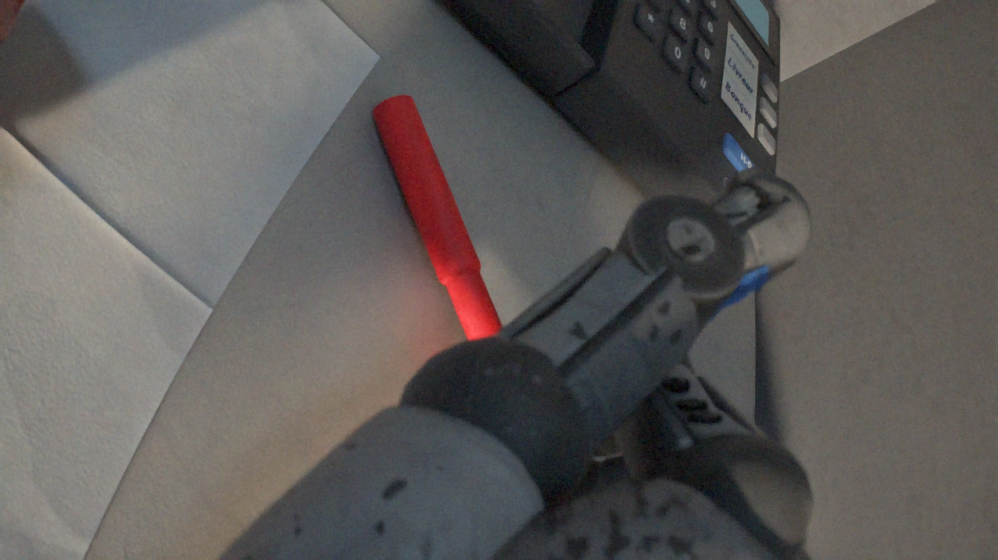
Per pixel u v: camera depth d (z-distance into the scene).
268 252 0.150
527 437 0.055
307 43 0.183
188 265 0.133
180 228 0.134
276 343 0.143
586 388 0.060
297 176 0.165
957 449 0.238
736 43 0.349
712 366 0.299
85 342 0.110
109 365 0.112
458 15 0.242
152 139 0.136
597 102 0.265
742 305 0.355
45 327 0.104
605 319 0.066
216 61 0.157
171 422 0.118
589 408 0.060
